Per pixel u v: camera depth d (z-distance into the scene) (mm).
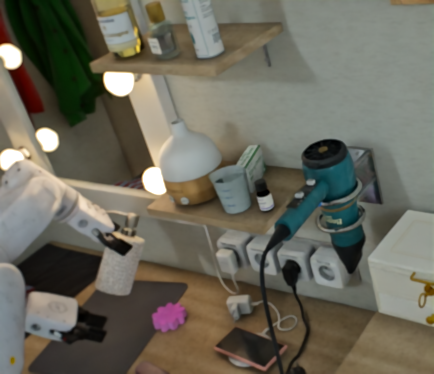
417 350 1126
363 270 1490
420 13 1110
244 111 1415
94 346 1607
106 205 1778
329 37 1219
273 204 1300
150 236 1822
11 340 1078
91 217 1468
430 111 1197
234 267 1584
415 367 1095
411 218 1244
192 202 1359
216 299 1678
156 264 1861
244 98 1396
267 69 1327
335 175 1189
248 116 1417
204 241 1716
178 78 1459
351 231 1268
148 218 1783
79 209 1452
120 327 1650
